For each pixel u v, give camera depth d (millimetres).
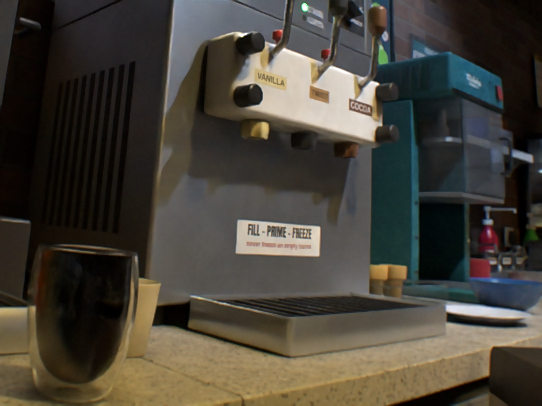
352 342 708
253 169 909
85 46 1046
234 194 876
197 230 822
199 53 876
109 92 940
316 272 965
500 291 1123
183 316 888
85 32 1059
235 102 808
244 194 889
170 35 848
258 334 678
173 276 784
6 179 1162
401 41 2194
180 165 821
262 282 885
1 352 540
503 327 941
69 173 989
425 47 2296
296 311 734
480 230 2390
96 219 886
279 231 924
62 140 1035
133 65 900
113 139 899
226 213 861
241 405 473
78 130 995
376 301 912
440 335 842
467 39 2571
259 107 838
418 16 2310
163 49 846
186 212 815
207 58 875
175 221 801
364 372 584
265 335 669
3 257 715
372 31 998
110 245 842
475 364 723
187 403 443
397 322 774
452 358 688
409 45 2228
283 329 651
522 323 996
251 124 848
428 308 828
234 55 830
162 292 769
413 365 634
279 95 868
